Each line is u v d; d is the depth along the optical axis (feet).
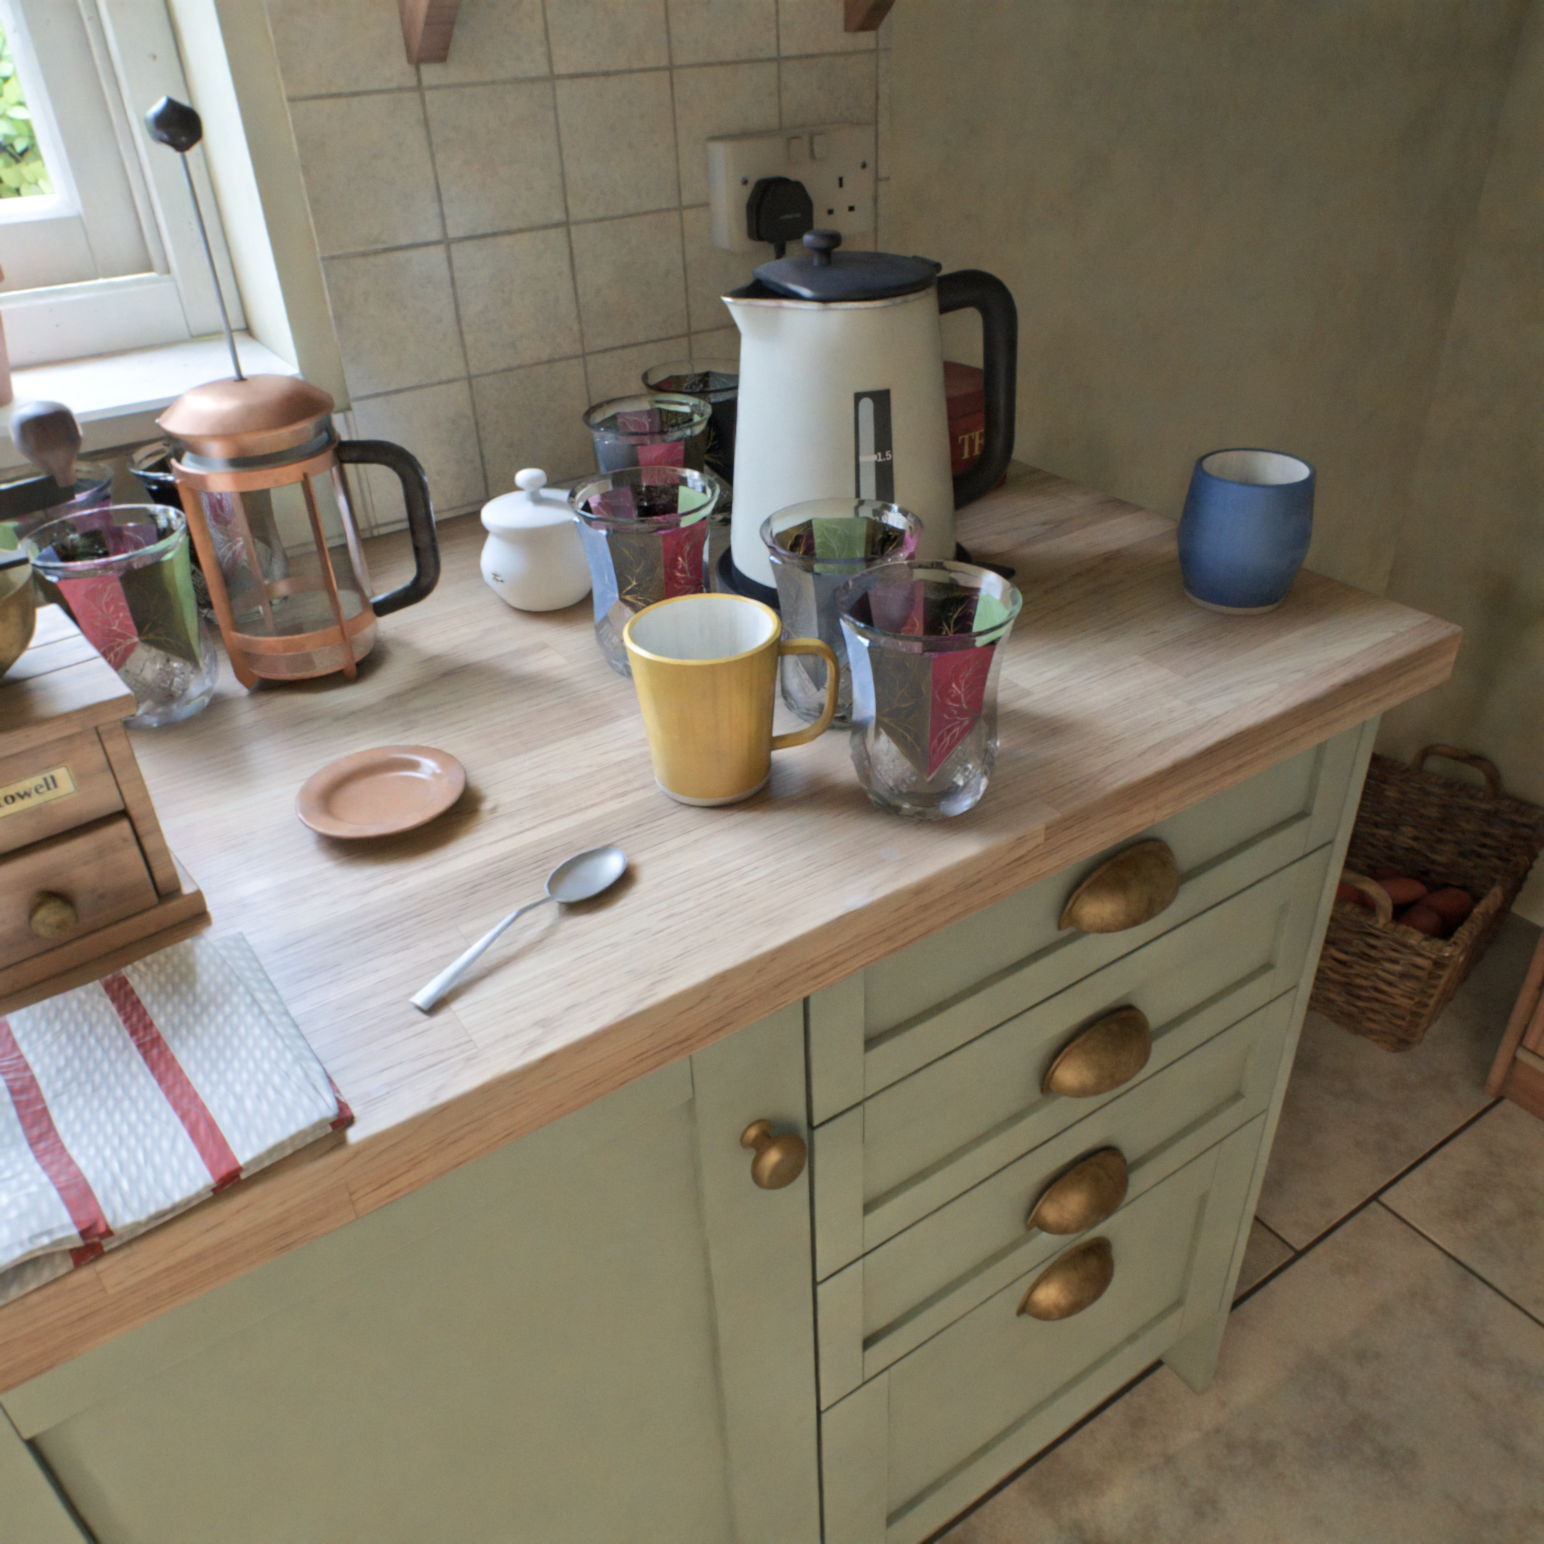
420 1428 2.176
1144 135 4.305
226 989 1.818
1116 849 2.625
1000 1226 3.062
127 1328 1.543
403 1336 2.053
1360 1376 4.441
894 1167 2.674
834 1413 2.942
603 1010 1.814
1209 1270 3.917
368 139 2.950
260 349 3.249
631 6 3.151
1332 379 5.492
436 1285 2.045
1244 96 4.486
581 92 3.173
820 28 3.454
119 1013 1.785
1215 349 4.980
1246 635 2.727
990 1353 3.343
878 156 3.726
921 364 2.560
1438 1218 4.973
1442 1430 4.271
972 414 3.338
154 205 3.195
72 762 1.826
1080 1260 3.277
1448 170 5.318
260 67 2.797
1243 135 4.565
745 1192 2.367
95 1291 1.494
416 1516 2.275
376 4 2.841
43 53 3.010
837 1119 2.433
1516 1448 4.212
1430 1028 5.840
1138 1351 3.877
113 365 3.161
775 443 2.614
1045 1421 3.698
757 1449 2.812
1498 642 6.110
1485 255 5.585
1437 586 6.278
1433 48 4.936
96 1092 1.673
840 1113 2.440
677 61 3.274
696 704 2.099
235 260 3.297
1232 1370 4.475
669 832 2.180
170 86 3.087
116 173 3.192
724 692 2.091
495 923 1.988
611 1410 2.475
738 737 2.159
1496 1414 4.311
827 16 3.451
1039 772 2.300
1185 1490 4.133
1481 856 6.559
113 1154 1.581
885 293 2.454
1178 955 2.921
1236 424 5.255
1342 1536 3.998
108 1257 1.491
